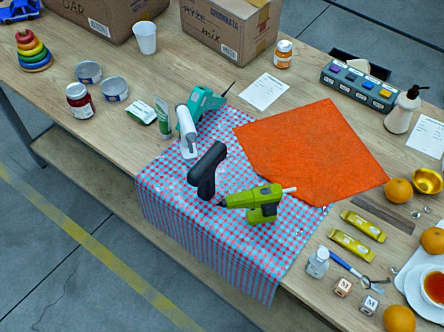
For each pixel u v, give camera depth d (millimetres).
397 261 1088
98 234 2058
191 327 1819
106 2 1385
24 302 1876
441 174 1237
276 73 1466
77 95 1259
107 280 1932
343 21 2978
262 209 1121
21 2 1579
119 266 1968
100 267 1966
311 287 1048
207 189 1134
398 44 2846
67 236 2052
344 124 1338
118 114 1357
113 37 1509
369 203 1177
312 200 1170
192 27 1526
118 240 2041
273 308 1652
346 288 1013
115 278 1937
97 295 1894
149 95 1404
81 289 1909
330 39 2871
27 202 2155
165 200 1187
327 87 1430
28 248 2017
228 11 1339
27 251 2008
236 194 1031
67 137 2113
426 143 1299
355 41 2861
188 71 1469
